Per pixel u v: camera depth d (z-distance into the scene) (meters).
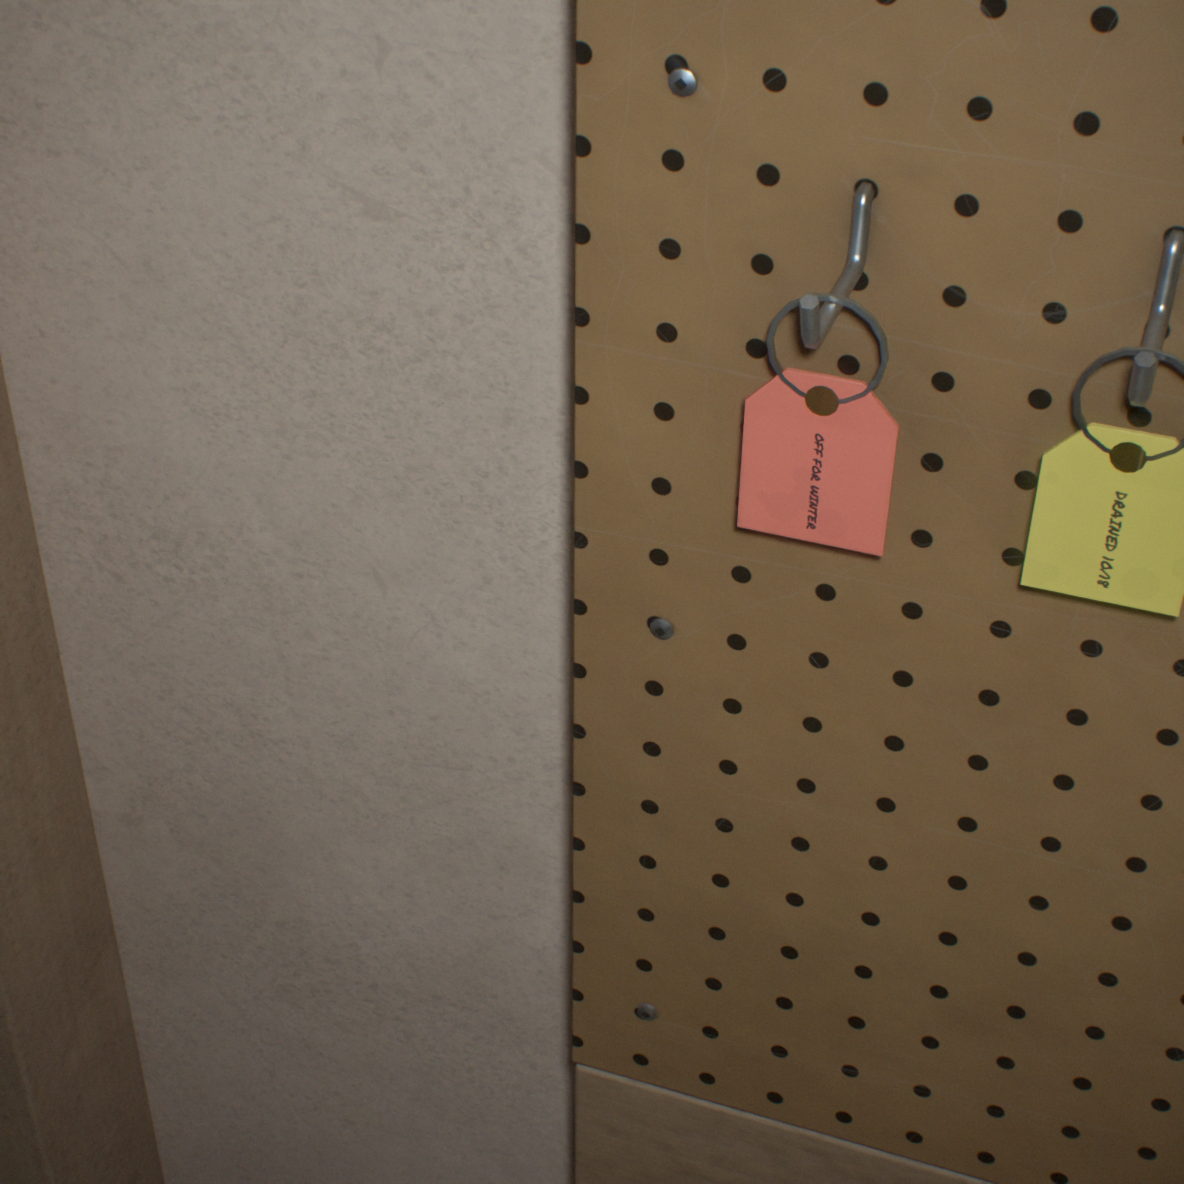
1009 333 0.506
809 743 0.609
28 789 0.872
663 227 0.523
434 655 0.797
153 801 0.913
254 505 0.783
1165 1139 0.655
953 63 0.470
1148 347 0.463
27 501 0.822
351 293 0.707
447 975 0.912
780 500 0.522
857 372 0.528
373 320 0.710
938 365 0.518
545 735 0.801
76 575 0.843
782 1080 0.705
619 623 0.608
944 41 0.468
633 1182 0.776
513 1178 0.987
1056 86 0.465
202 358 0.748
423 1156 1.004
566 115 0.636
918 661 0.576
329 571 0.790
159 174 0.706
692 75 0.494
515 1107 0.953
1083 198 0.479
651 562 0.590
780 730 0.610
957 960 0.641
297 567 0.795
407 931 0.904
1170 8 0.446
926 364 0.519
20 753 0.859
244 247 0.711
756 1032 0.695
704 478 0.565
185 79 0.679
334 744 0.848
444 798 0.843
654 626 0.601
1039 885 0.610
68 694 0.890
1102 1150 0.669
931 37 0.469
